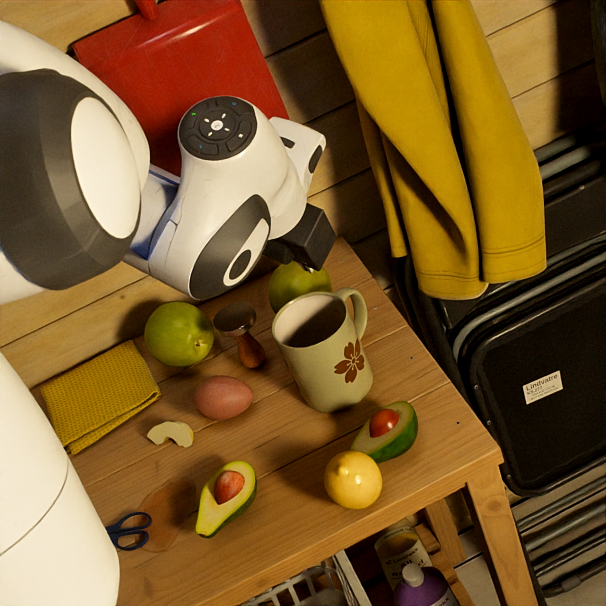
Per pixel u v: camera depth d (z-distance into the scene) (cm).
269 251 97.4
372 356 116.8
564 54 133.8
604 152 138.9
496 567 117.2
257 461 109.7
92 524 43.9
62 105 38.9
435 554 178.8
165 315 122.4
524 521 176.3
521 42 130.1
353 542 104.7
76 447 120.3
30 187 37.5
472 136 107.9
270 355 123.1
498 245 113.9
